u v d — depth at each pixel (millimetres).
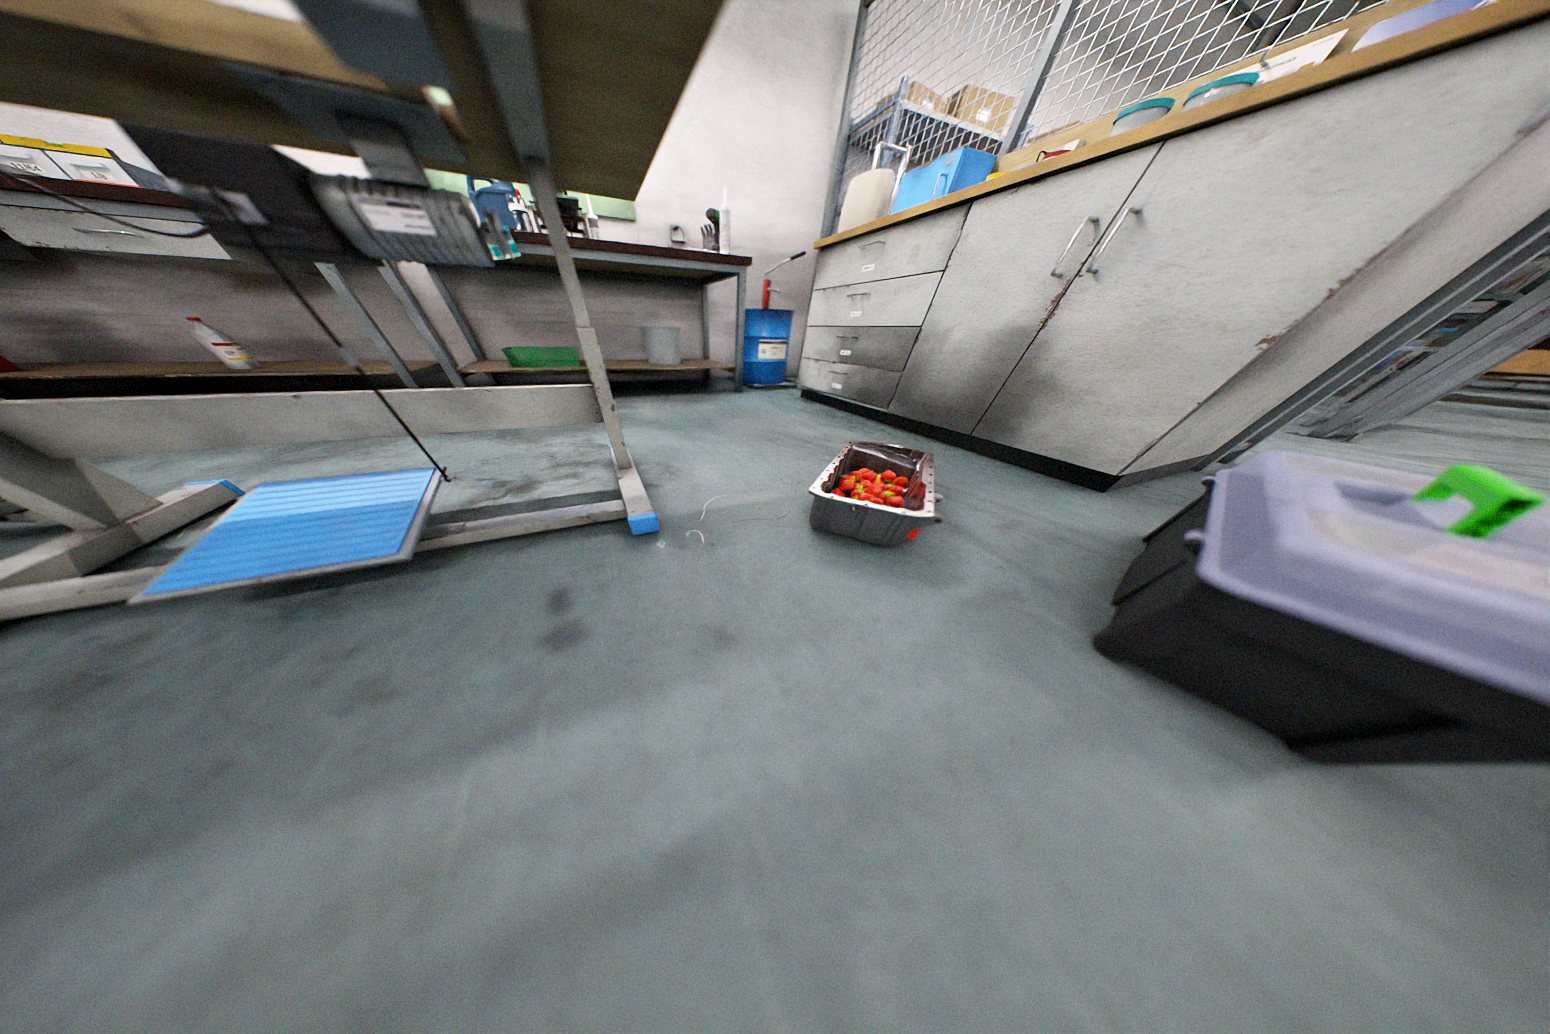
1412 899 237
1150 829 267
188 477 804
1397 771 308
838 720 337
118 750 298
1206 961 211
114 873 233
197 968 200
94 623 420
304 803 269
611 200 1722
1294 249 520
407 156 406
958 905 229
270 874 234
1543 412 2181
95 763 289
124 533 529
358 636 412
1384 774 306
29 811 260
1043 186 756
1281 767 309
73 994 191
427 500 550
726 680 372
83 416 469
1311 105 480
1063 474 919
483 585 498
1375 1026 192
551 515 606
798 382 1899
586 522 624
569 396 686
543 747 309
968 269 942
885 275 1196
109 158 1102
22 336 1394
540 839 253
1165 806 281
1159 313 657
